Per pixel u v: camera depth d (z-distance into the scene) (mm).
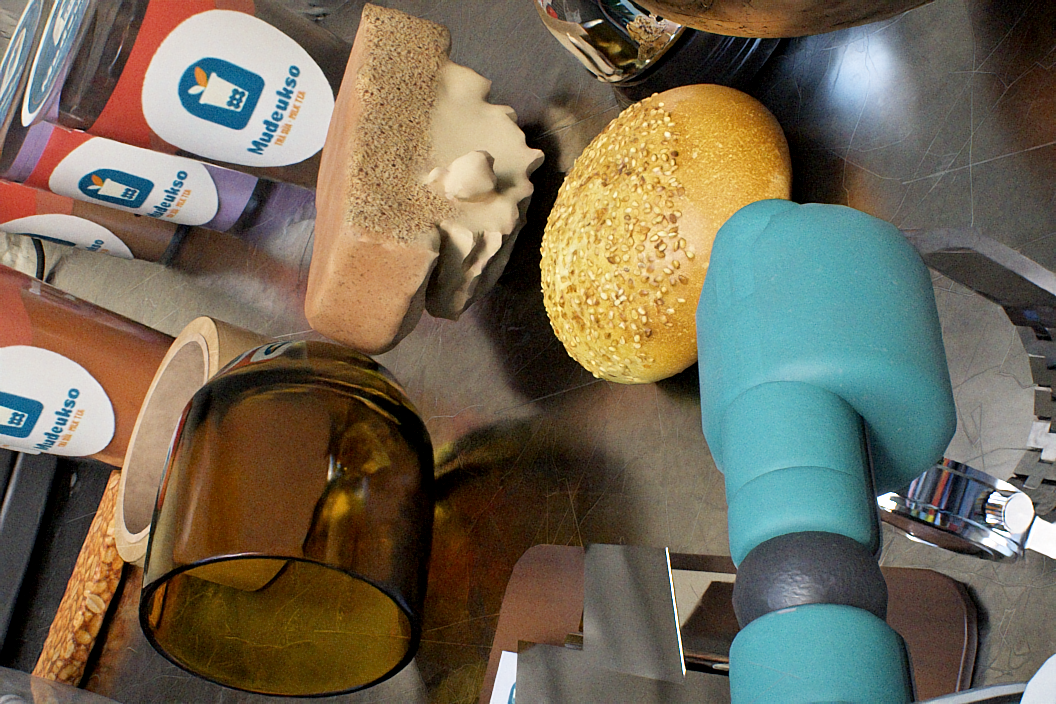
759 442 134
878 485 148
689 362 353
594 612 337
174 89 583
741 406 138
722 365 143
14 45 733
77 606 732
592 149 369
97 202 724
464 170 441
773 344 139
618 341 352
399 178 444
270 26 601
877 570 127
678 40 385
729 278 148
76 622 727
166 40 575
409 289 430
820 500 129
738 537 132
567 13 386
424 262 425
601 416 395
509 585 403
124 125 592
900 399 137
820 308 139
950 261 244
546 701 354
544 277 374
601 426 394
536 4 400
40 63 625
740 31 280
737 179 338
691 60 384
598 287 350
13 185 795
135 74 575
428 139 465
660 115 354
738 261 148
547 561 390
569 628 371
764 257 146
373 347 452
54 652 740
